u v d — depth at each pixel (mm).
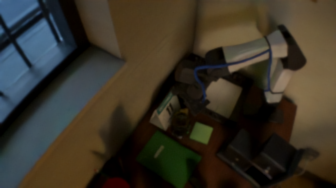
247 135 674
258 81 972
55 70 497
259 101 892
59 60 506
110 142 681
